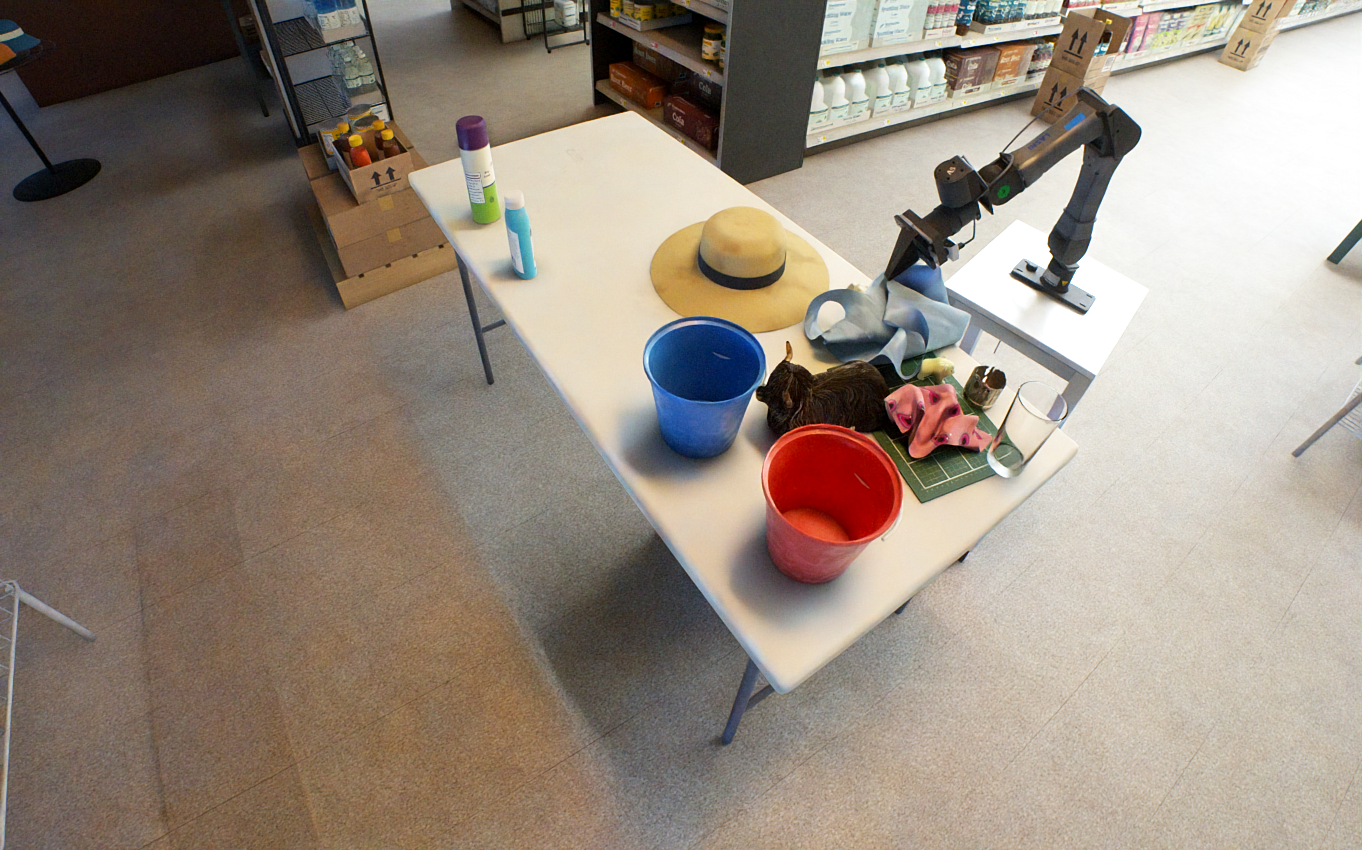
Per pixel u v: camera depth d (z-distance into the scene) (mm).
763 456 1007
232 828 1202
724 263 1220
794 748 1383
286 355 2176
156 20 3947
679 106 2979
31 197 2949
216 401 2020
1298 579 1663
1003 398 1106
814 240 1412
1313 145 4035
